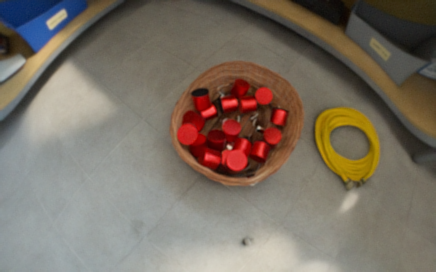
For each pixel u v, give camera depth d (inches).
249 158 31.98
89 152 32.61
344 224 27.57
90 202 29.29
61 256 24.50
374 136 32.25
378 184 29.74
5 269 23.56
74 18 37.25
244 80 34.82
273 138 30.58
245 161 27.10
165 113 35.39
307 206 29.26
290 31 43.94
